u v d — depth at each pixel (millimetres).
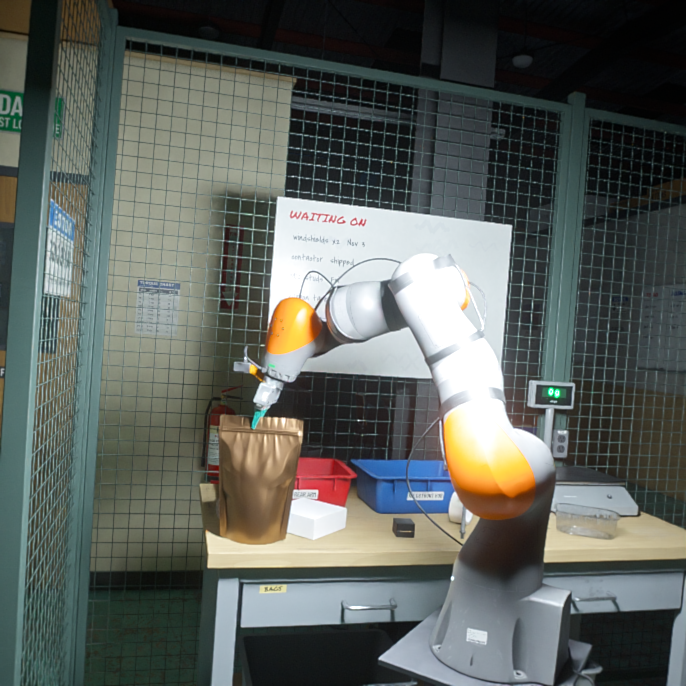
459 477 1191
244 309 3504
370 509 2033
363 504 2087
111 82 2110
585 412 8110
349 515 1949
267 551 1583
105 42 2068
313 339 1604
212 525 1753
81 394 2093
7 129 3188
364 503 2100
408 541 1741
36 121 1236
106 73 2073
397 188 15025
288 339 1581
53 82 1254
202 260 3441
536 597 1193
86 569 2155
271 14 9091
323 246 2303
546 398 2413
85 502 2147
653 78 11361
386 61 11388
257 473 1635
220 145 3440
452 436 1235
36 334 1271
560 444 2491
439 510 2035
